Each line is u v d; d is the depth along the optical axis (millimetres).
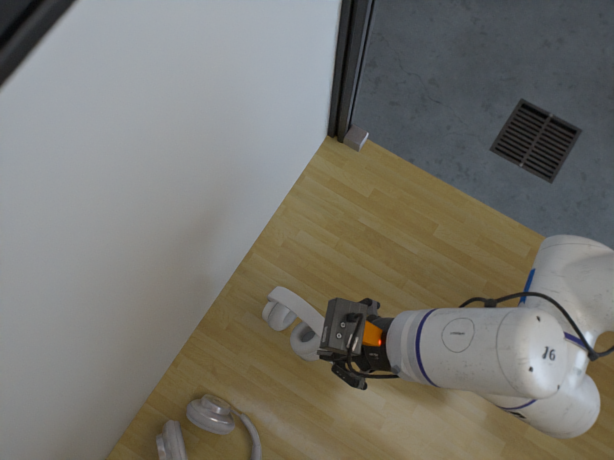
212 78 563
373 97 2113
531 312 611
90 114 415
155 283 751
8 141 355
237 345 1112
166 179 597
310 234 1173
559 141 2071
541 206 2006
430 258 1161
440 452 1065
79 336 624
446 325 666
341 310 715
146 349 890
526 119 2099
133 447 1062
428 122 2088
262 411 1080
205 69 539
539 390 593
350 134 1194
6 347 495
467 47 2170
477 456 1064
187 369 1099
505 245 1170
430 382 693
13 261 432
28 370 559
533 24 2197
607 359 1112
